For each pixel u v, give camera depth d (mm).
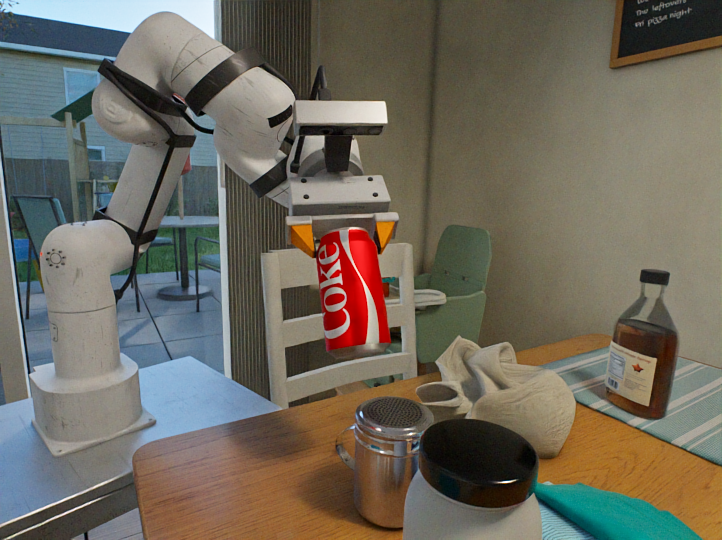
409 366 1039
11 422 612
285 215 1583
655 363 541
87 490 483
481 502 215
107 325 581
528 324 1623
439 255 1676
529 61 1528
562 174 1458
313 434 518
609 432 536
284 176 541
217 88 492
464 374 658
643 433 534
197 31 499
